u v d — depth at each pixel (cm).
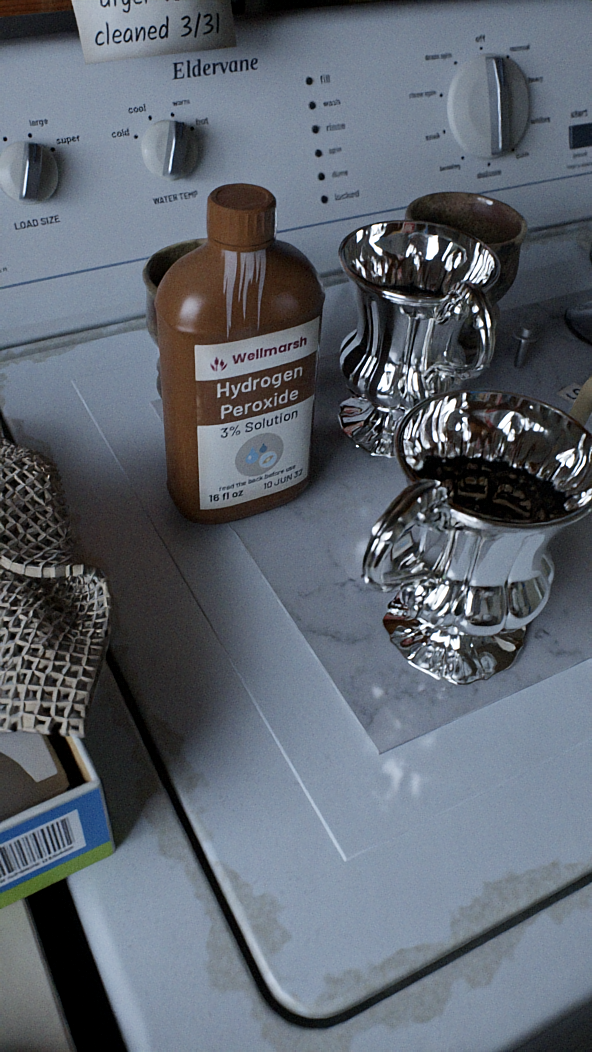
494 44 73.6
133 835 38.4
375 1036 33.1
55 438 56.8
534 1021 34.2
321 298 44.1
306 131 68.7
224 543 50.8
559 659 45.7
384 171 72.6
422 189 74.6
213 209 40.0
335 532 51.5
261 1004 33.8
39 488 41.7
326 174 70.5
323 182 70.6
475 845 38.7
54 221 62.6
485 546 37.6
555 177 80.2
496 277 49.2
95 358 63.2
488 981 34.7
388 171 72.8
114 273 65.5
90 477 54.3
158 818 39.0
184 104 64.1
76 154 61.9
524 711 43.6
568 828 39.4
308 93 67.9
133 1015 33.4
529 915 38.9
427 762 41.4
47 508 41.4
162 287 42.5
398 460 37.7
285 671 44.7
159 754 41.6
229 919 38.2
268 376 44.9
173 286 41.8
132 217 64.9
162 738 41.7
